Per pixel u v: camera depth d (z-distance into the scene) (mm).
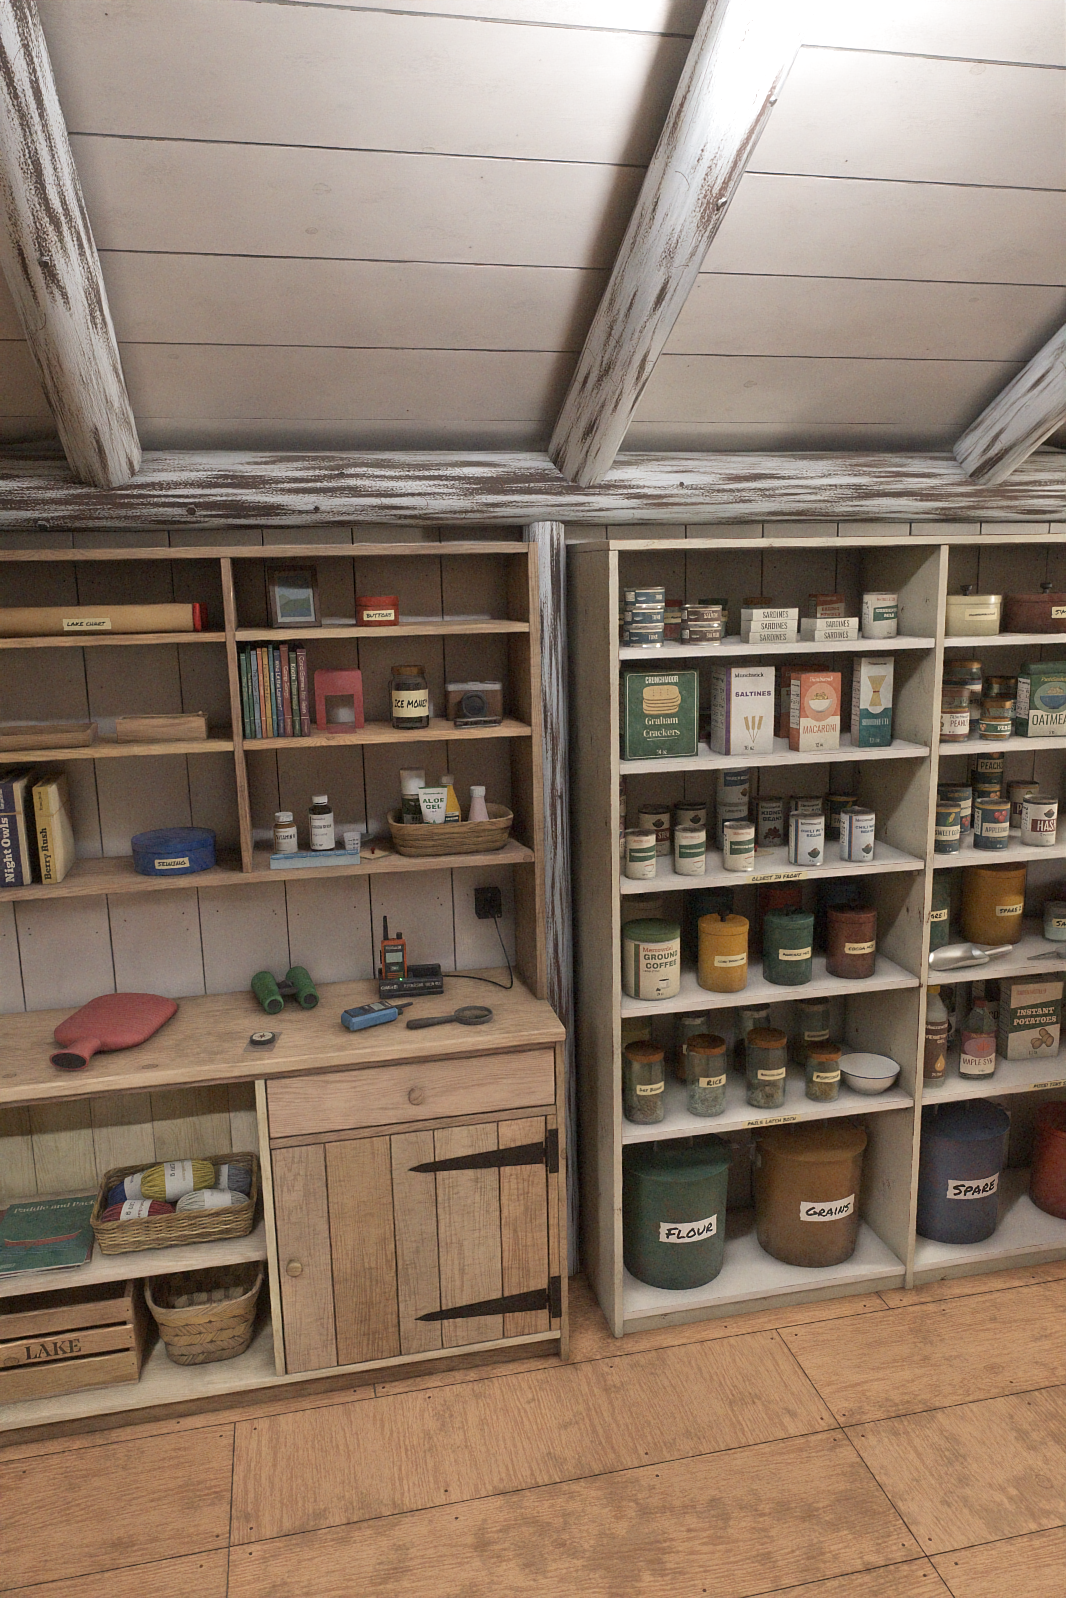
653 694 2439
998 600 2558
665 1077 2855
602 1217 2694
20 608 2227
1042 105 1810
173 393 2240
